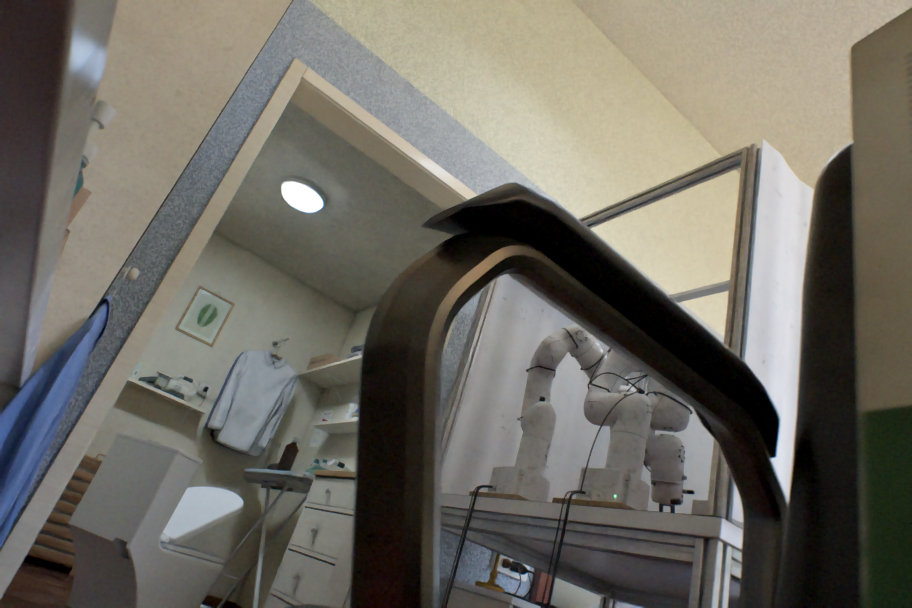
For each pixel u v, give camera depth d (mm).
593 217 1734
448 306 327
